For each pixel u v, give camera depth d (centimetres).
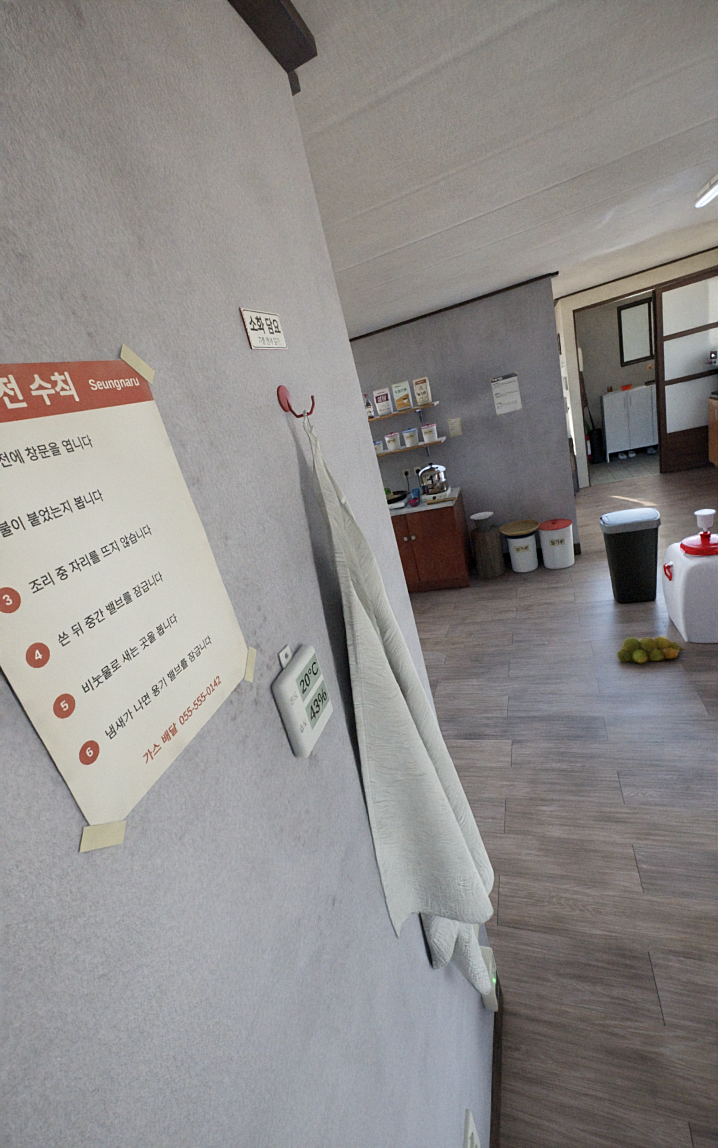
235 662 47.5
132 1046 32.9
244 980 43.6
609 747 226.4
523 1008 145.0
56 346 33.5
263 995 45.8
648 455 701.8
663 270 527.0
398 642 75.9
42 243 33.5
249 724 48.6
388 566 95.7
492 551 432.8
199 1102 37.6
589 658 293.2
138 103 44.3
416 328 411.2
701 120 152.8
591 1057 132.0
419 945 87.0
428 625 387.5
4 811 27.2
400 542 433.5
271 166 68.2
